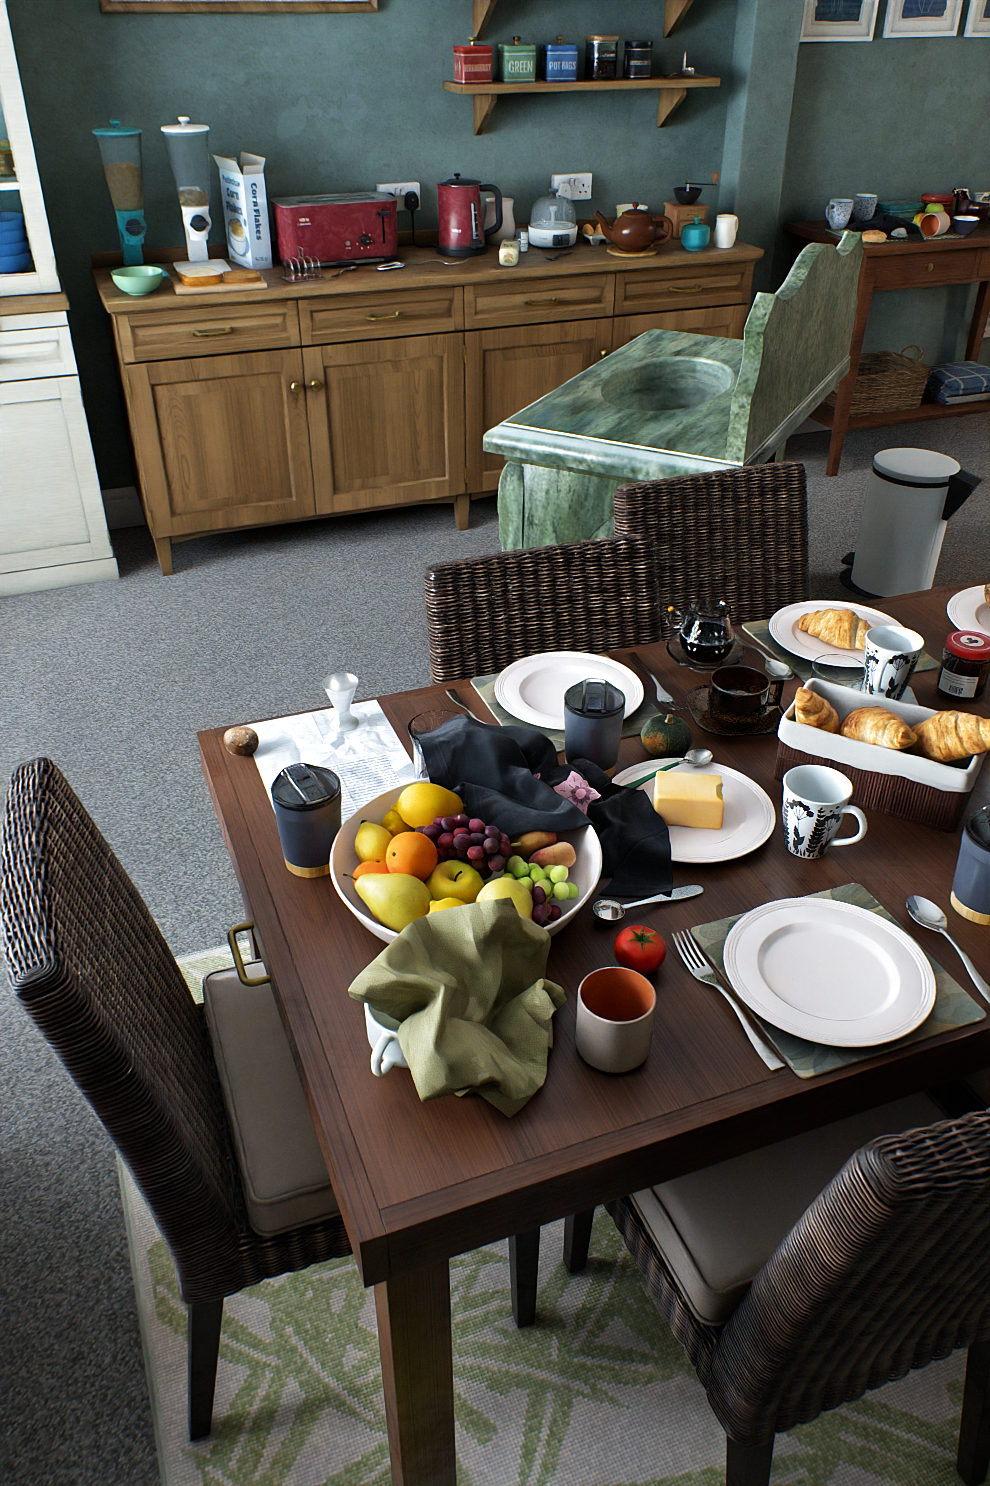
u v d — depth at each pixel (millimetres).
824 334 2816
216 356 3593
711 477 2234
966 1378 1510
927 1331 1316
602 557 1967
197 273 3519
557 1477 1584
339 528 4269
